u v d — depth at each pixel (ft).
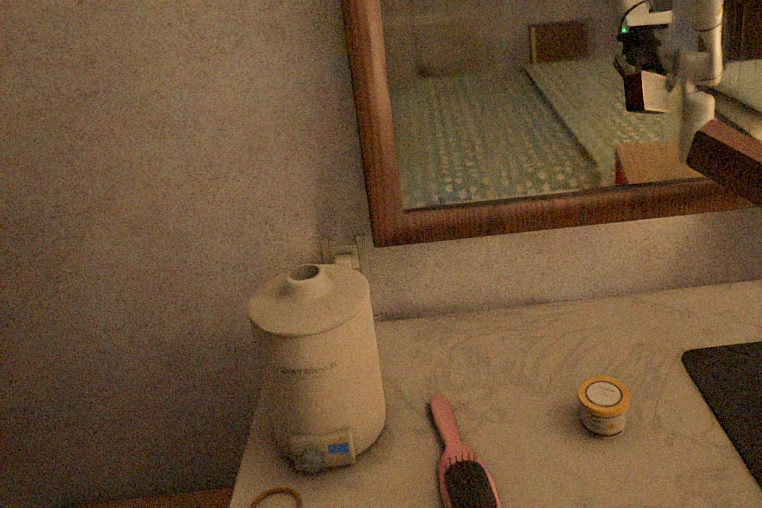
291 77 3.336
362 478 2.784
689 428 2.902
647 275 3.933
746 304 3.710
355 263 3.714
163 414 4.014
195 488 4.241
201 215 3.566
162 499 4.048
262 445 3.000
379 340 3.659
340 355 2.661
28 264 3.588
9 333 3.731
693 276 3.962
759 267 3.977
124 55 3.231
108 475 4.148
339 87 3.374
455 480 2.630
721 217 3.831
